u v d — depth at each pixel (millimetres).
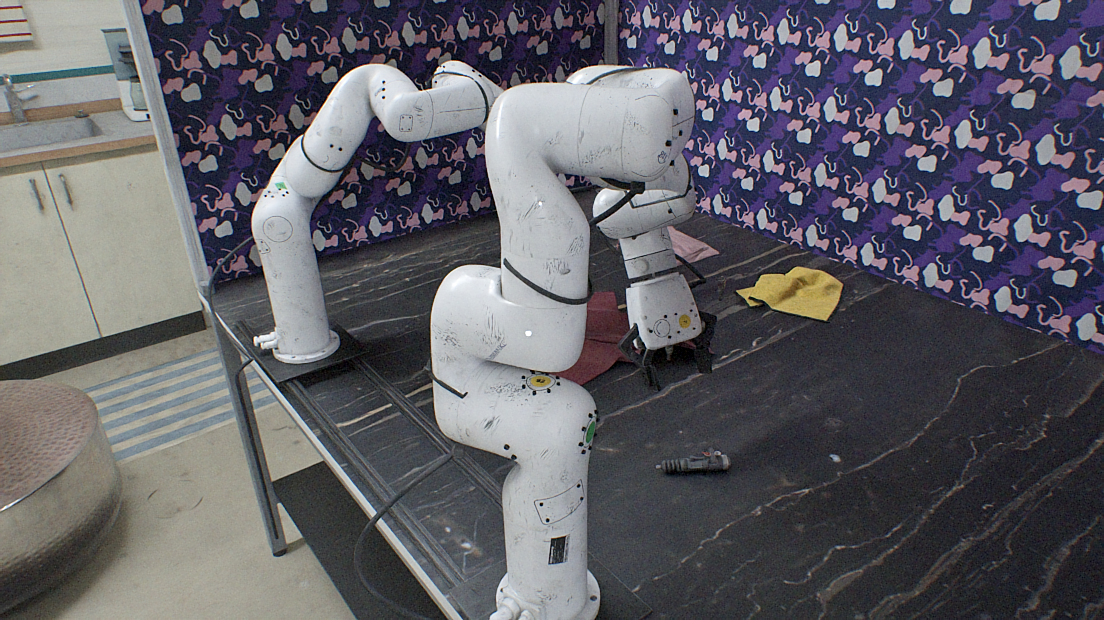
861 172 1754
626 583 976
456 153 2103
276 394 1425
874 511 1086
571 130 686
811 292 1693
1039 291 1519
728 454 1208
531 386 769
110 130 2988
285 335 1425
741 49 1920
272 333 1459
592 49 2257
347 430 1284
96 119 3164
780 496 1118
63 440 2046
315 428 1291
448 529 1069
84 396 2238
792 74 1823
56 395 2247
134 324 3158
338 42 1799
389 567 1818
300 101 1794
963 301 1650
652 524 1071
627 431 1267
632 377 1417
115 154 2894
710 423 1283
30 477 1911
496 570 965
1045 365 1428
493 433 770
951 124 1559
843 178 1796
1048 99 1406
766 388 1375
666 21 2092
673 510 1095
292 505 2020
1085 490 1118
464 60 2015
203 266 1766
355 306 1703
